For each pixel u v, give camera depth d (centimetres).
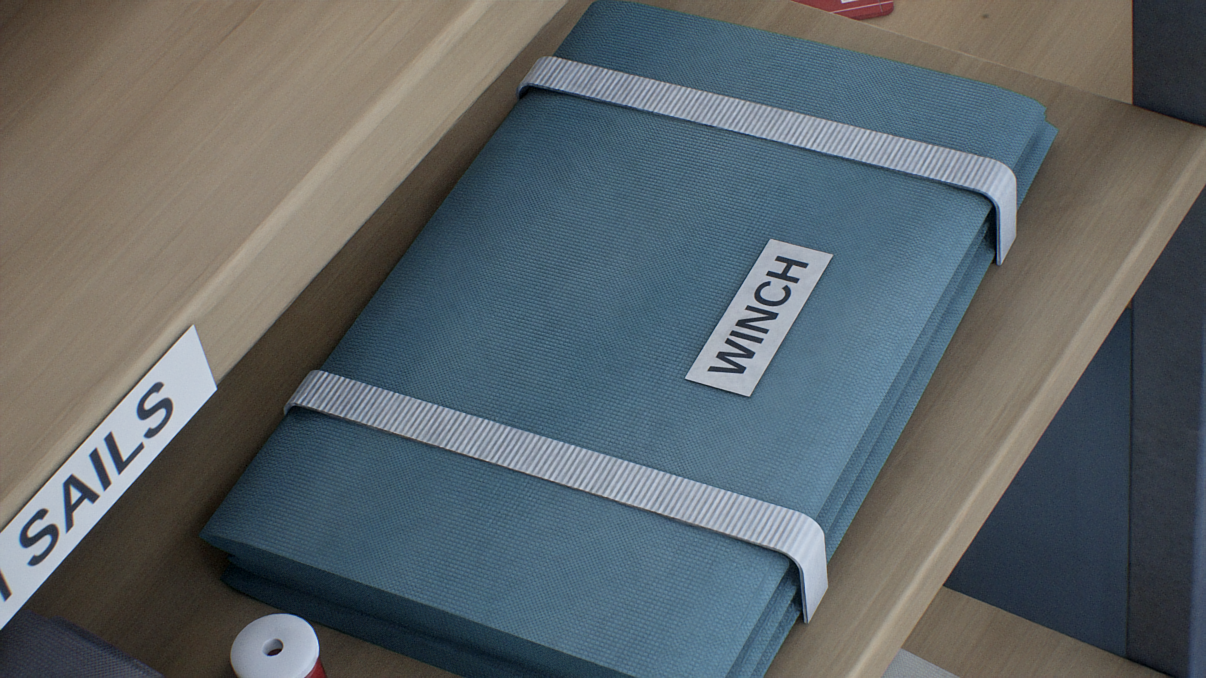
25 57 55.0
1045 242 97.4
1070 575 148.7
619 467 87.9
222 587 91.5
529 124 100.4
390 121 52.6
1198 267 106.4
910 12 140.8
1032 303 95.4
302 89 53.0
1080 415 138.3
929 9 140.8
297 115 52.5
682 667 82.4
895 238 93.6
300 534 88.0
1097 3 139.3
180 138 52.5
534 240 95.9
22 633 82.3
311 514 88.5
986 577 153.5
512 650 84.7
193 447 96.2
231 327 50.3
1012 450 91.5
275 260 50.8
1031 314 95.1
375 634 88.4
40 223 51.4
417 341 93.3
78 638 81.6
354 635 89.2
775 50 101.2
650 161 97.9
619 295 93.4
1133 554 122.1
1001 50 137.8
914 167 95.6
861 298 91.8
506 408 90.5
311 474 89.7
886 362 90.0
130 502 94.8
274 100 52.9
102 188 51.8
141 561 92.8
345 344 94.0
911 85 98.9
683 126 98.9
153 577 92.3
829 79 99.6
